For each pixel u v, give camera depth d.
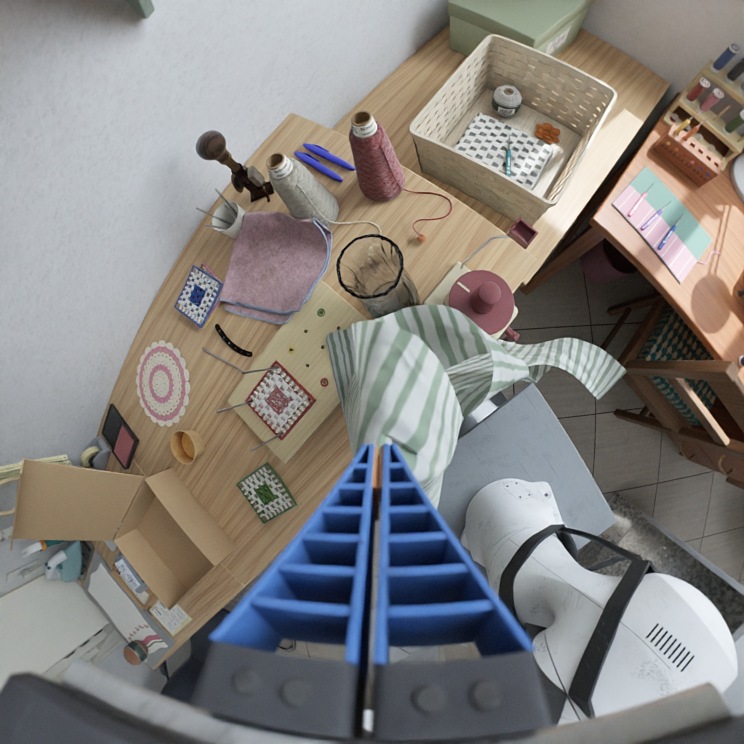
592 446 1.208
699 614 0.110
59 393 0.489
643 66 0.441
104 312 0.493
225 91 0.372
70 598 0.729
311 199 0.408
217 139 0.344
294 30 0.354
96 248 0.394
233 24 0.284
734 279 0.439
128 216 0.410
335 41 0.423
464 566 0.054
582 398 1.214
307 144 0.488
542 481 0.461
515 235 0.357
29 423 0.446
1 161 0.195
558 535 0.322
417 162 0.595
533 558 0.274
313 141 0.499
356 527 0.075
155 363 0.595
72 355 0.475
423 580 0.055
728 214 0.429
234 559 0.575
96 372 0.562
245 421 0.524
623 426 1.169
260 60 0.366
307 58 0.421
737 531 0.991
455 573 0.053
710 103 0.353
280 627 0.054
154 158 0.373
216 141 0.344
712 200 0.438
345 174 0.489
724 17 0.250
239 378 0.546
